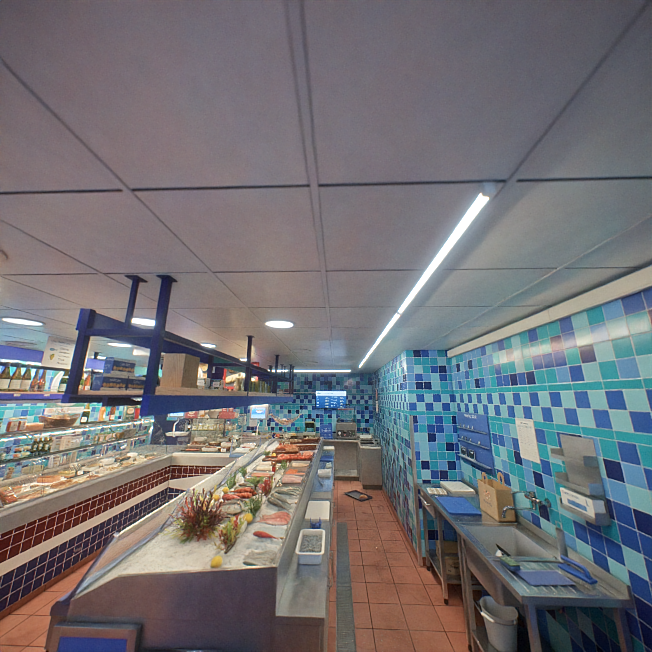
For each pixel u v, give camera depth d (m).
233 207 0.960
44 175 0.826
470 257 1.291
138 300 1.902
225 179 0.837
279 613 1.297
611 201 0.920
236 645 1.264
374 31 0.496
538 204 0.936
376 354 4.225
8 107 0.631
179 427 7.347
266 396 3.590
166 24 0.488
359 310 2.089
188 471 4.749
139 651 1.272
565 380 1.853
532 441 2.162
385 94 0.599
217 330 2.751
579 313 1.744
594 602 1.435
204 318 2.330
